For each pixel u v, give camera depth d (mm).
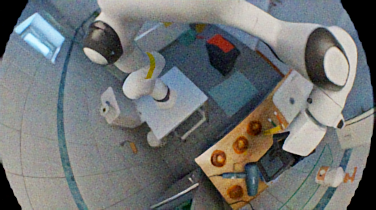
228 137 634
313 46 60
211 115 1549
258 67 1587
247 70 1611
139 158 1025
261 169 278
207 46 1349
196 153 1453
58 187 204
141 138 1358
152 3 90
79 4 739
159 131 779
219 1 104
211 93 1623
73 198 242
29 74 205
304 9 406
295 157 210
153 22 1928
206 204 447
